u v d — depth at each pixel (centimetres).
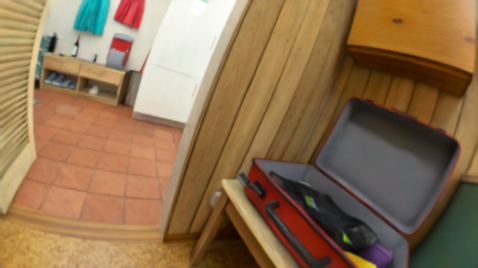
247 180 31.4
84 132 100.5
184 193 52.1
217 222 45.7
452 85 20.8
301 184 43.2
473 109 16.2
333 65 60.0
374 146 45.4
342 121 55.7
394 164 37.7
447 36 17.0
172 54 155.9
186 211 56.1
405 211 29.7
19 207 28.3
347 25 54.9
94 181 68.6
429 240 19.1
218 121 46.8
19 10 17.0
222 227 71.1
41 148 61.0
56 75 133.5
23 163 39.1
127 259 43.3
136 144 123.1
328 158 59.3
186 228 60.4
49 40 103.4
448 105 24.6
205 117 44.5
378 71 48.6
